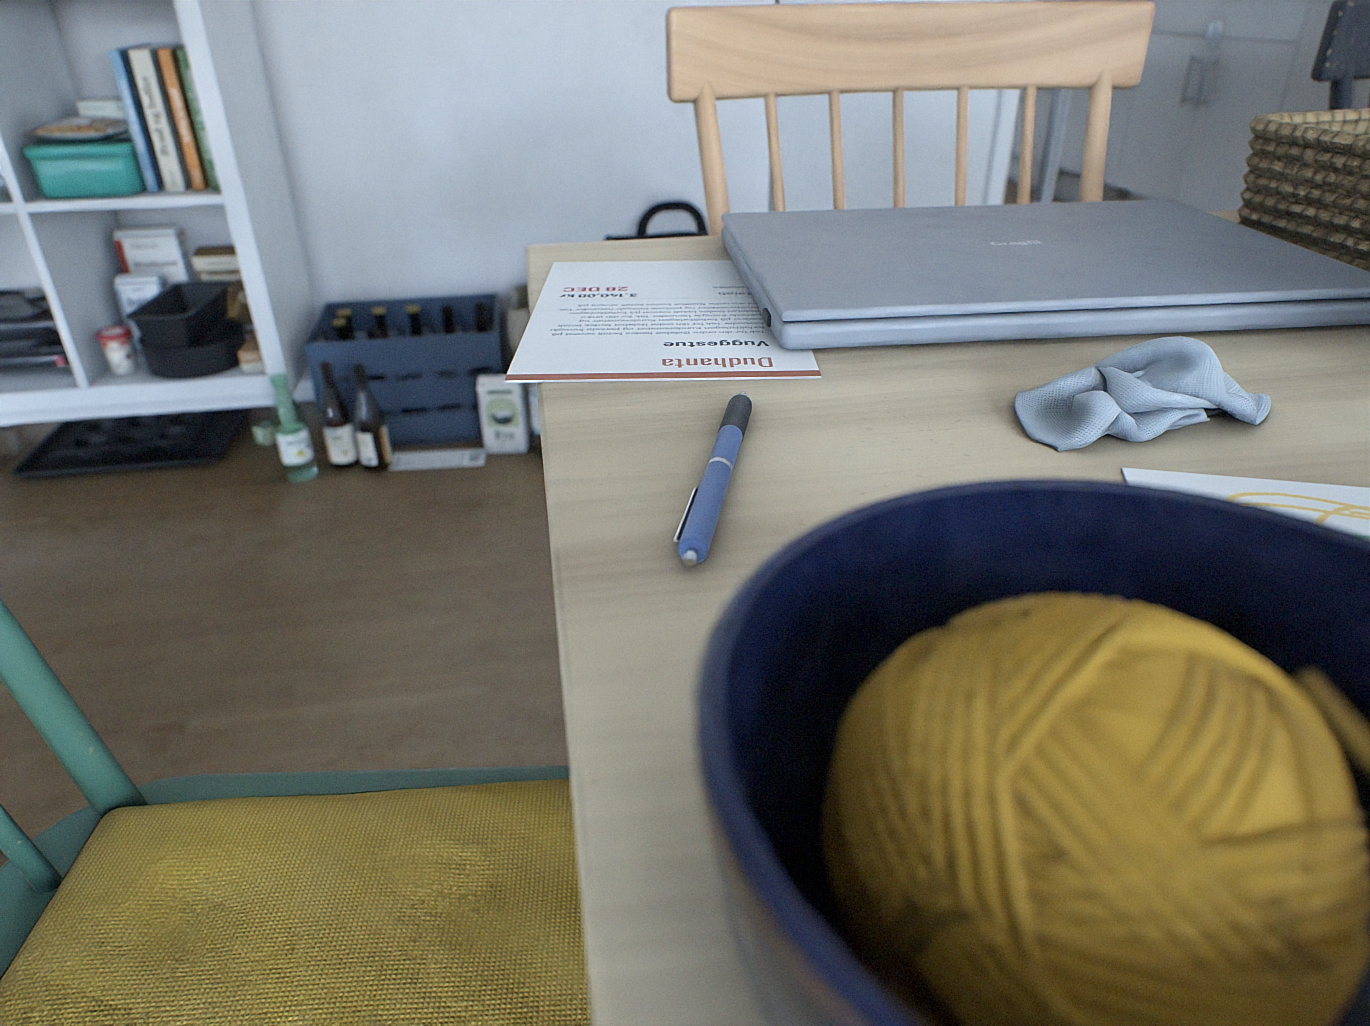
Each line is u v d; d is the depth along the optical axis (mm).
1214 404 378
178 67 1689
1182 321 477
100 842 535
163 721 1317
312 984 452
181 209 2079
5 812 516
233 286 2081
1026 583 203
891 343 467
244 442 2117
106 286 1974
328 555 1696
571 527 320
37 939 479
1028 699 132
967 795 129
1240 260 527
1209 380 380
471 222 2201
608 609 278
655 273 591
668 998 171
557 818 545
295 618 1529
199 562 1679
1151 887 117
